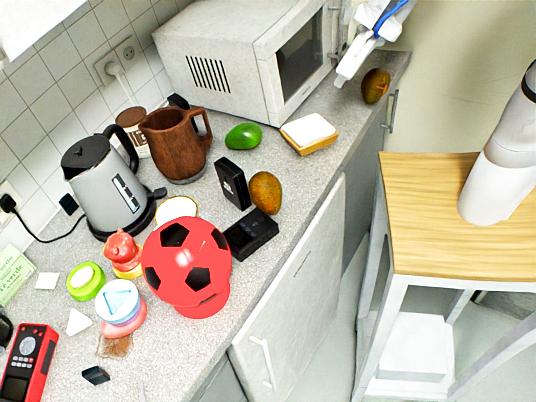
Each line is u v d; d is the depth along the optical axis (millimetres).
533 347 1286
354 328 1603
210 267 687
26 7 484
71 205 1068
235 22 821
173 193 993
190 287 696
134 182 909
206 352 792
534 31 834
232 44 797
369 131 1079
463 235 662
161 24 1006
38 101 885
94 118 1039
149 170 1059
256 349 968
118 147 1150
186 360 799
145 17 955
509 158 532
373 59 988
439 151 1156
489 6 837
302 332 1249
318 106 971
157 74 1108
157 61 1078
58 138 990
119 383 827
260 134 930
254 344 940
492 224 648
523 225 627
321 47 907
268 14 795
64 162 840
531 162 525
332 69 1023
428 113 1077
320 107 967
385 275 1640
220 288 729
